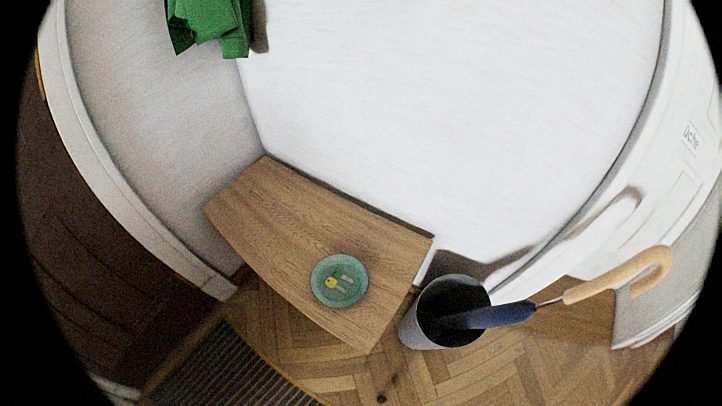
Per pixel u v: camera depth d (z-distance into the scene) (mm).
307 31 368
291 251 482
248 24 407
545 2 157
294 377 526
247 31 410
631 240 430
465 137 332
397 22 279
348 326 355
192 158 529
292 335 669
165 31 322
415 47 290
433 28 259
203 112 520
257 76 539
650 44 76
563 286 703
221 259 715
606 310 487
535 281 394
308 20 351
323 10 324
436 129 354
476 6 211
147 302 387
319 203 594
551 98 220
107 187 271
